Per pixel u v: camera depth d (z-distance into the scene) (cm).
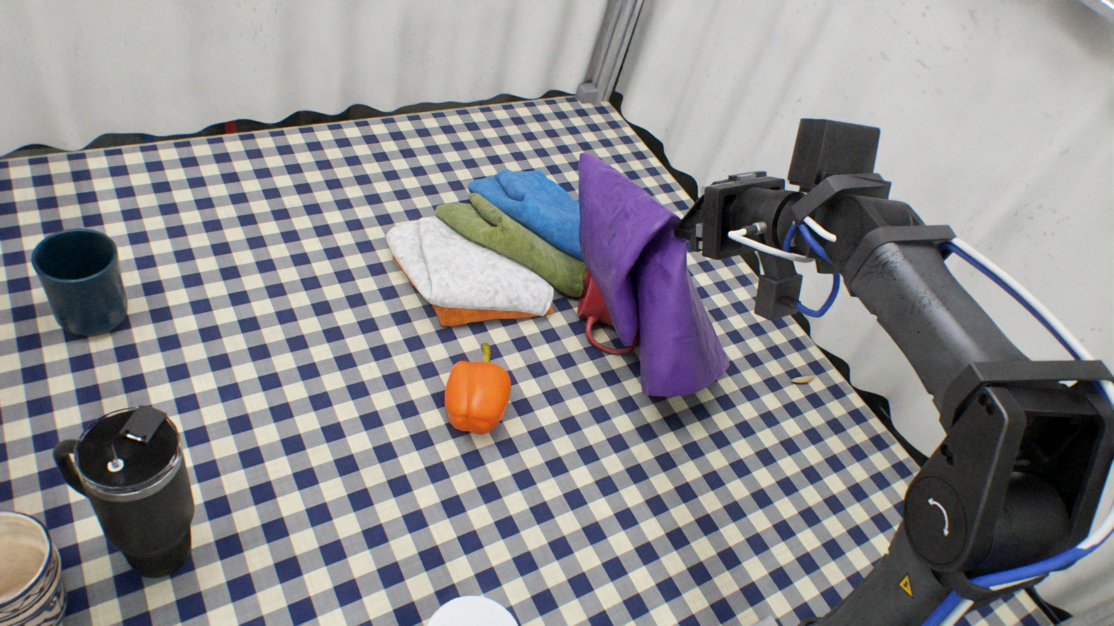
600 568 83.2
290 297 97.2
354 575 76.6
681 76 130.8
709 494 92.8
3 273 89.7
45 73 96.1
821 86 106.3
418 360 95.5
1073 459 49.0
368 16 115.2
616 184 95.0
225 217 103.4
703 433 98.6
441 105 222.8
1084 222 81.1
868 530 94.8
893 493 99.6
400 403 90.9
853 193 67.5
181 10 99.0
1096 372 47.4
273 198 107.8
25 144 103.3
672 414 99.5
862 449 103.3
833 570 90.0
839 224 65.1
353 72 121.1
